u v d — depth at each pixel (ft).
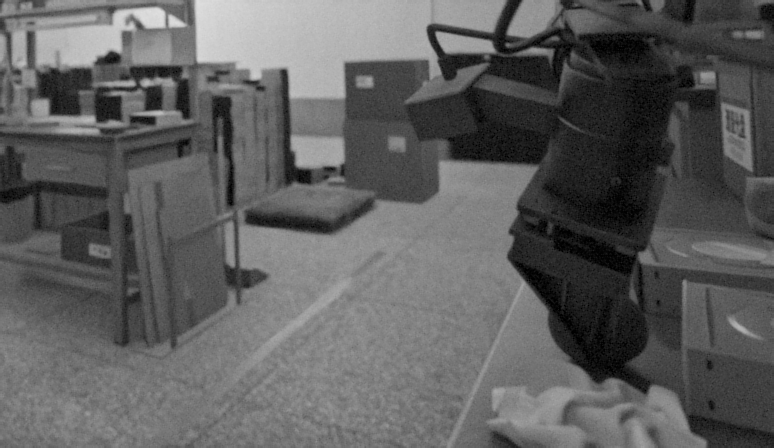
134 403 6.651
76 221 9.822
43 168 8.691
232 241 12.375
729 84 3.218
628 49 1.402
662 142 1.388
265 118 16.618
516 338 1.736
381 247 11.680
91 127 8.919
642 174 1.392
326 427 6.110
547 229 1.452
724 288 1.671
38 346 8.066
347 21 26.904
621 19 0.922
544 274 1.529
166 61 9.741
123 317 8.043
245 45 29.482
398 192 15.137
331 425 6.140
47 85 23.980
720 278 1.793
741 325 1.449
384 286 9.733
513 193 15.652
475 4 24.243
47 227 11.837
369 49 26.402
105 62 23.653
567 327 1.504
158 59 9.815
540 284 1.518
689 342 1.377
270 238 12.492
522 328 1.796
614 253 1.413
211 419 6.310
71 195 11.497
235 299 9.301
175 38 9.663
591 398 1.342
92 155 8.224
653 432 1.151
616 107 1.354
